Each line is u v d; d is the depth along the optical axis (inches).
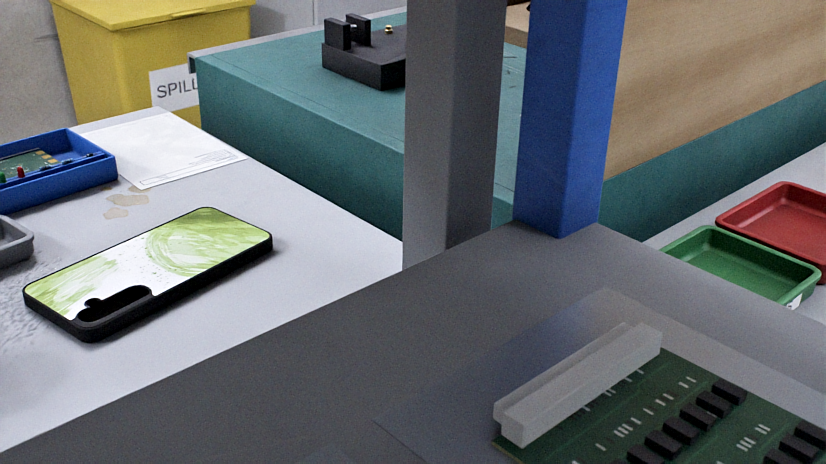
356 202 30.19
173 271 23.94
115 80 91.57
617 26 17.26
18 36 98.78
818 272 23.91
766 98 31.45
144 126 34.01
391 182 28.36
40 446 12.91
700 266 25.38
